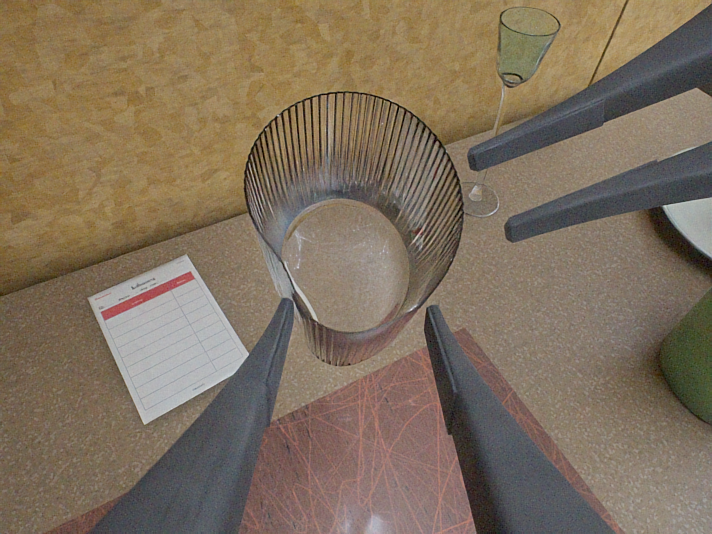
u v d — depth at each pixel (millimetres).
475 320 491
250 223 558
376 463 404
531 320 494
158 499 95
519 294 513
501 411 127
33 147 423
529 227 190
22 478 386
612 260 546
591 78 755
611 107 209
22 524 367
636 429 430
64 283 499
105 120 437
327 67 509
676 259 551
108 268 512
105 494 382
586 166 641
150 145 475
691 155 177
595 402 444
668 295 520
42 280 524
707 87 1698
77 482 386
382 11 494
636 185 179
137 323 466
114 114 437
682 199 183
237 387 131
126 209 512
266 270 519
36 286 495
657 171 178
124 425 415
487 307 501
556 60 679
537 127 208
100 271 509
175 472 102
